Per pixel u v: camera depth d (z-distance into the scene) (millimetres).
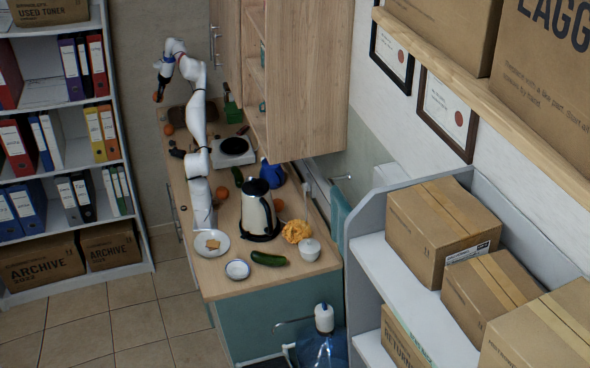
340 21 1703
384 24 898
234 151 2502
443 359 923
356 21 1717
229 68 2064
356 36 1732
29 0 1893
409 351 1144
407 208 1071
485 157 1269
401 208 1068
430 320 995
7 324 2297
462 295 960
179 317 2616
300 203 2414
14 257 2266
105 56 2258
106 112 2281
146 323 2499
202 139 2035
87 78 2152
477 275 997
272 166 2412
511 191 1213
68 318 2375
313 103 1778
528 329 833
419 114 1447
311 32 1659
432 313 1010
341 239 1893
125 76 2557
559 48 618
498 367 835
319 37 1684
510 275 1012
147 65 2623
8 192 2122
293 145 1801
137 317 2510
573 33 596
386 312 1201
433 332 971
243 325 1992
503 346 811
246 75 1952
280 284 2020
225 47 2091
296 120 1767
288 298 2080
